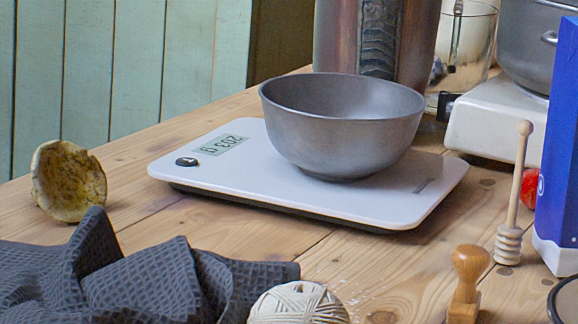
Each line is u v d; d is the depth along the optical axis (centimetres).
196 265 70.4
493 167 107.0
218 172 91.9
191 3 161.4
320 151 89.1
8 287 69.4
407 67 106.6
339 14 105.1
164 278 68.4
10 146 176.8
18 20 172.3
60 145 85.6
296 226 88.0
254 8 158.4
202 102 163.8
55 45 170.9
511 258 84.9
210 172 91.7
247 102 118.6
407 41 105.7
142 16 164.7
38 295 72.0
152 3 163.7
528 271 84.6
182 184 91.4
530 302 79.6
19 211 85.5
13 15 172.0
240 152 97.2
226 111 114.8
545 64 102.8
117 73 168.0
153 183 93.6
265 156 96.9
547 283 83.0
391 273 81.6
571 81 81.7
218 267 69.1
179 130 107.4
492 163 108.1
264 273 75.3
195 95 164.0
